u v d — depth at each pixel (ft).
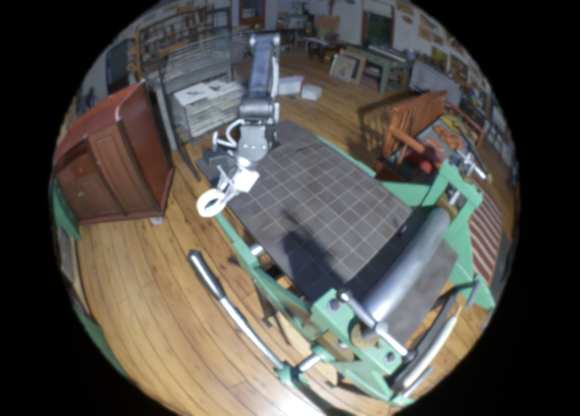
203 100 5.614
